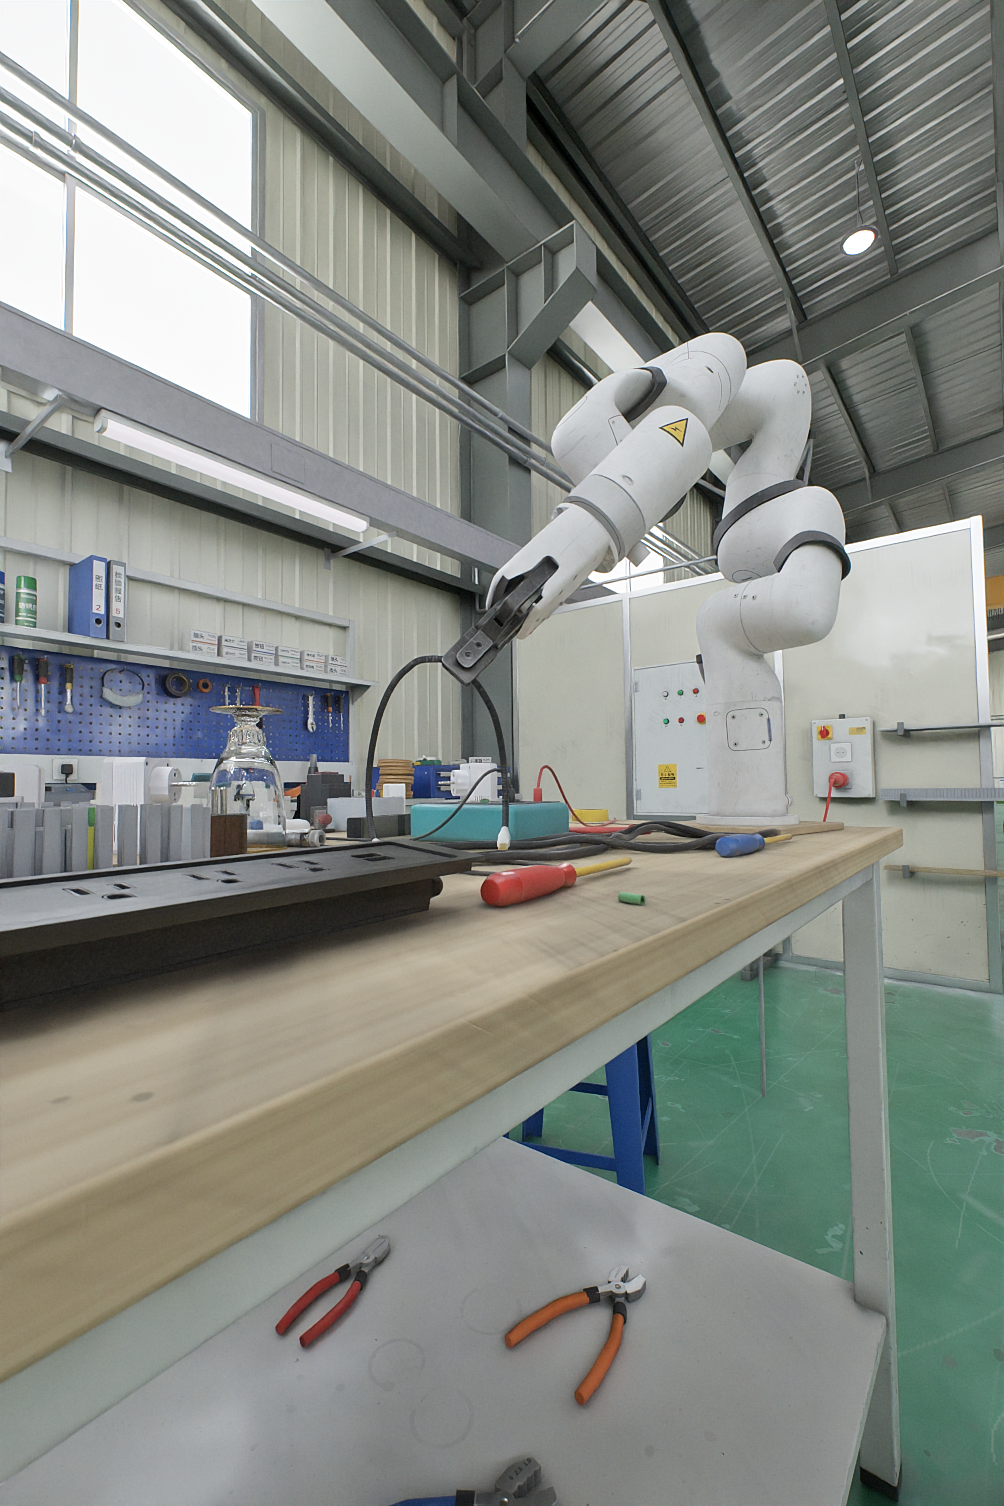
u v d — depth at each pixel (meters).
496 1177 1.092
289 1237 0.160
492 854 0.496
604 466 0.567
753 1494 0.601
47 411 2.193
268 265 3.493
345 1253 0.918
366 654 3.956
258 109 3.467
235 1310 0.149
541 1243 0.933
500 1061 0.184
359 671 3.908
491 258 4.653
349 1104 0.143
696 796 3.203
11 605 2.552
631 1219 0.983
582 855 0.545
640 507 0.559
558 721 4.045
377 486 3.239
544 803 0.699
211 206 2.681
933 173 6.497
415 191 4.414
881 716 2.952
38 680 2.565
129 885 0.222
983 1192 1.384
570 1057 0.262
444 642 4.507
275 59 3.594
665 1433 0.659
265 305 3.470
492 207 3.971
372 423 4.059
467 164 3.694
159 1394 0.707
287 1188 0.130
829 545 0.770
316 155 3.788
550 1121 1.696
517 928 0.279
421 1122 0.159
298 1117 0.132
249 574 3.361
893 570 2.938
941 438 11.456
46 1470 0.629
